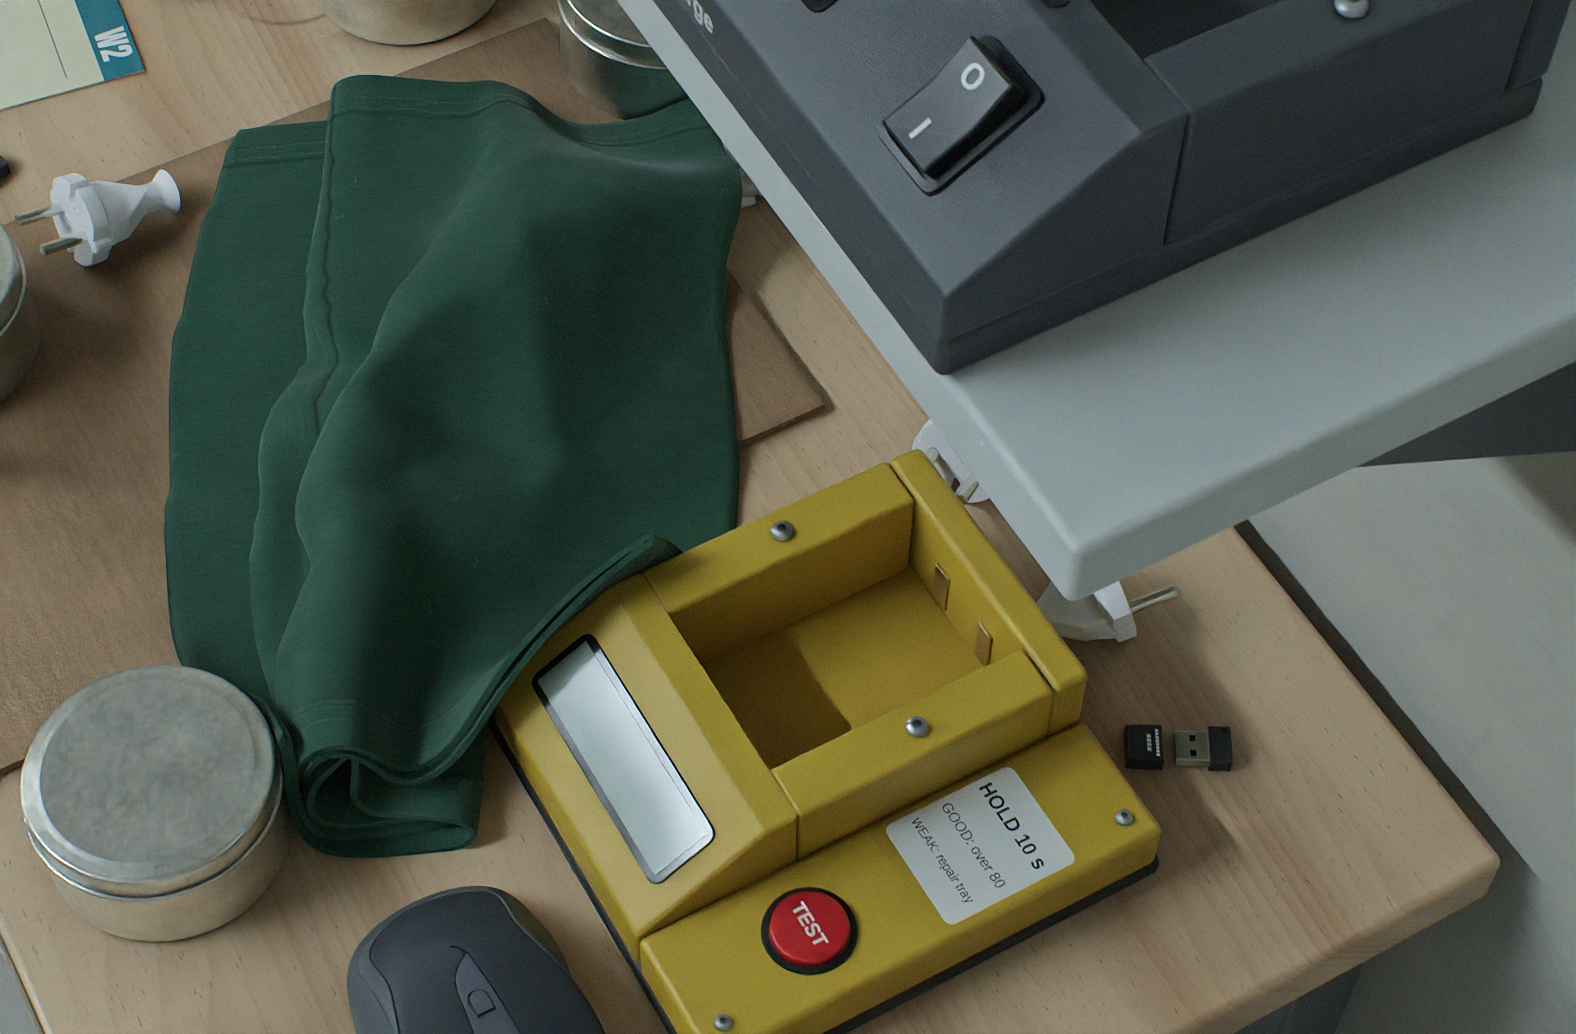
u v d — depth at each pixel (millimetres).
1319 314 634
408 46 1155
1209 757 950
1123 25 668
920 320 616
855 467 1029
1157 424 615
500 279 1012
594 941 914
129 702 911
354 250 1056
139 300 1067
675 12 677
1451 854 935
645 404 1023
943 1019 899
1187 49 603
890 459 1031
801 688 955
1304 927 919
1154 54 602
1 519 1007
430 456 988
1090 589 610
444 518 977
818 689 955
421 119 1100
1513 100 658
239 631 972
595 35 1093
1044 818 907
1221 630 987
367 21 1143
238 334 1052
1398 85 626
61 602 986
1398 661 971
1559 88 677
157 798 890
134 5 1168
